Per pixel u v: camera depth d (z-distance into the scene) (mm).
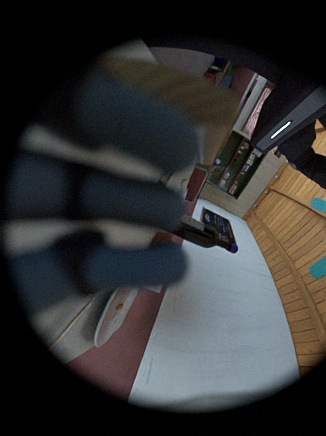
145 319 396
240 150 1660
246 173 1898
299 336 377
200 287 697
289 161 255
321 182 168
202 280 754
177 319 460
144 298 488
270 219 1657
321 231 677
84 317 71
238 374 223
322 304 377
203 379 200
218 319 527
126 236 151
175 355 289
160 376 182
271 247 1391
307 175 216
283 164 1522
